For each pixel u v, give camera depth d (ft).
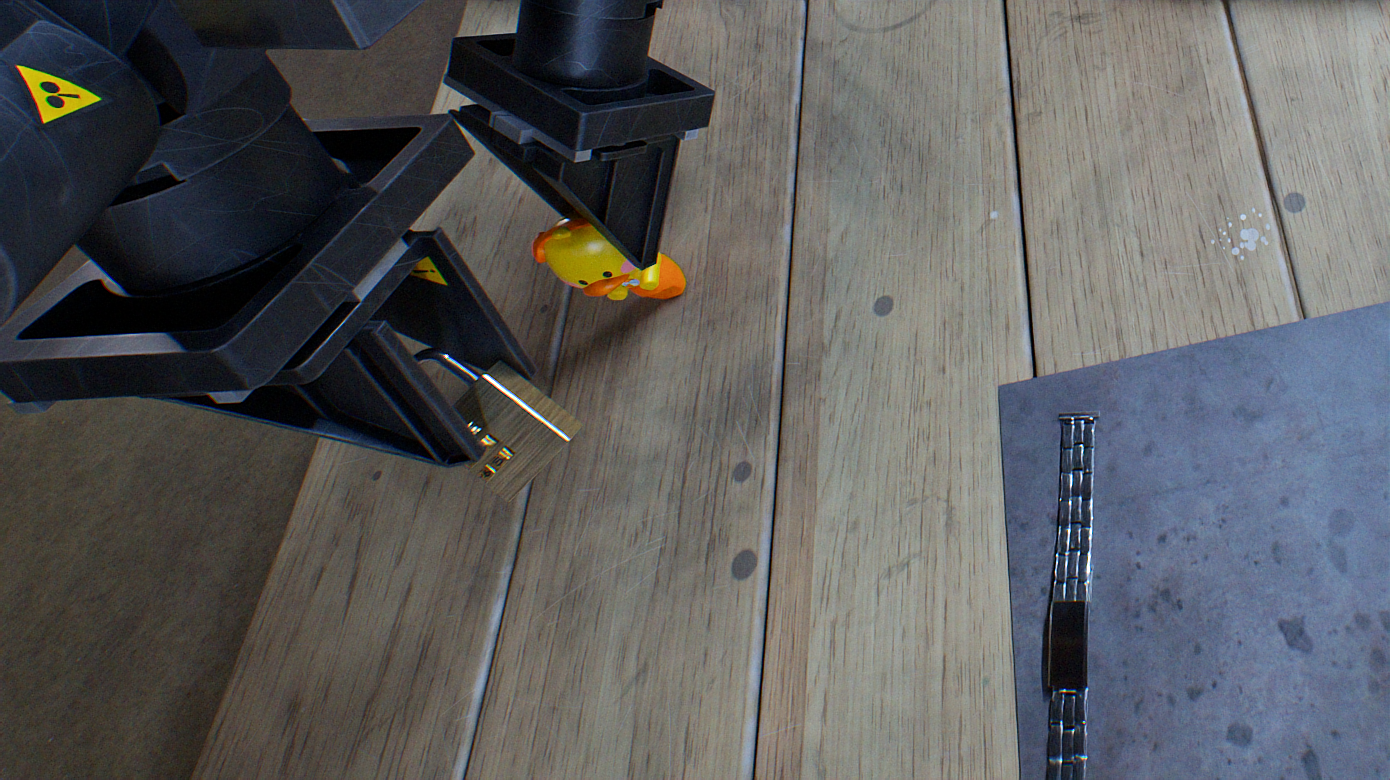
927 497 1.583
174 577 4.666
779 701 1.464
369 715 1.575
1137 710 1.366
